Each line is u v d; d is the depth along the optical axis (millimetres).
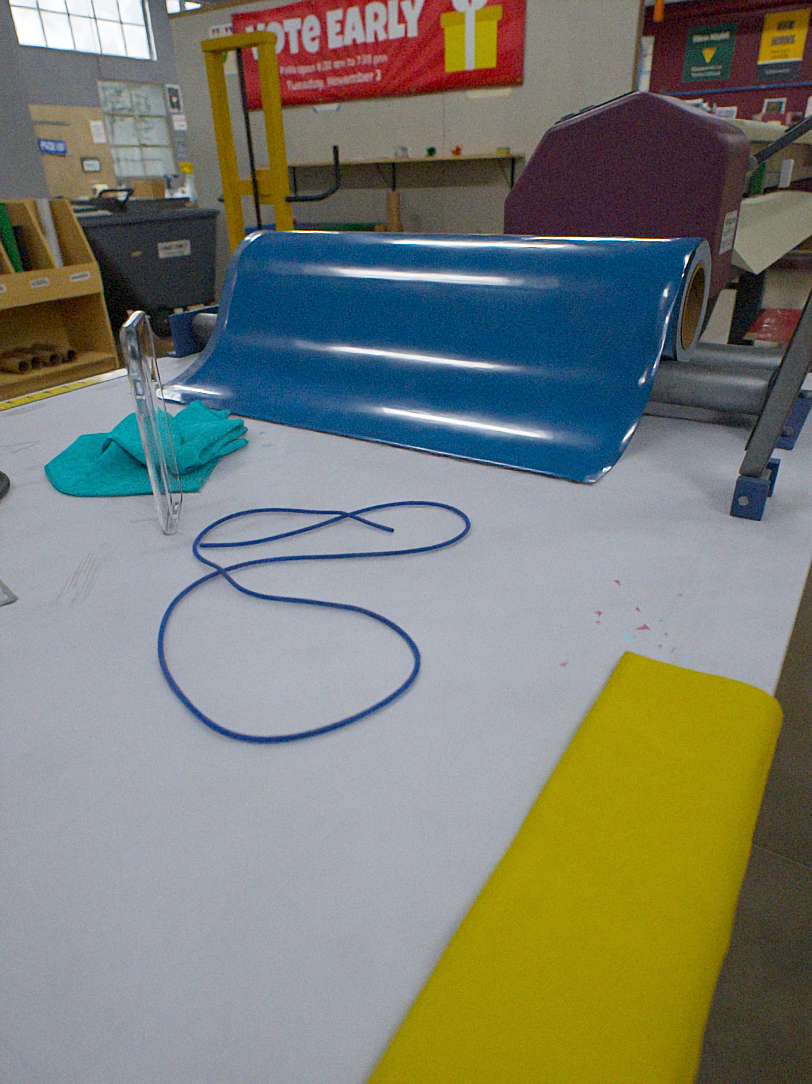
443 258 810
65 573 491
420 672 382
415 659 388
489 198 4574
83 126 10090
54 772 326
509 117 4305
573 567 476
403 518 551
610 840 279
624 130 1017
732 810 290
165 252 5270
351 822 296
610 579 460
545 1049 211
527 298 749
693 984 230
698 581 455
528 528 529
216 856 283
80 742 343
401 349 825
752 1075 954
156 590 467
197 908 263
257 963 244
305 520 553
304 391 847
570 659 388
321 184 5211
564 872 268
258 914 260
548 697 361
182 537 534
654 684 360
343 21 4603
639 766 311
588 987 227
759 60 11325
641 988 225
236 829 294
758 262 1201
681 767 309
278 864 279
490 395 750
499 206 4560
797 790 1379
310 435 731
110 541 532
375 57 4583
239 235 3270
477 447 682
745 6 11032
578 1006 222
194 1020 228
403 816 297
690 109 1013
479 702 359
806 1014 1020
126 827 297
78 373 4460
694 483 592
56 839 293
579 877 266
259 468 654
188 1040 223
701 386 698
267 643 410
